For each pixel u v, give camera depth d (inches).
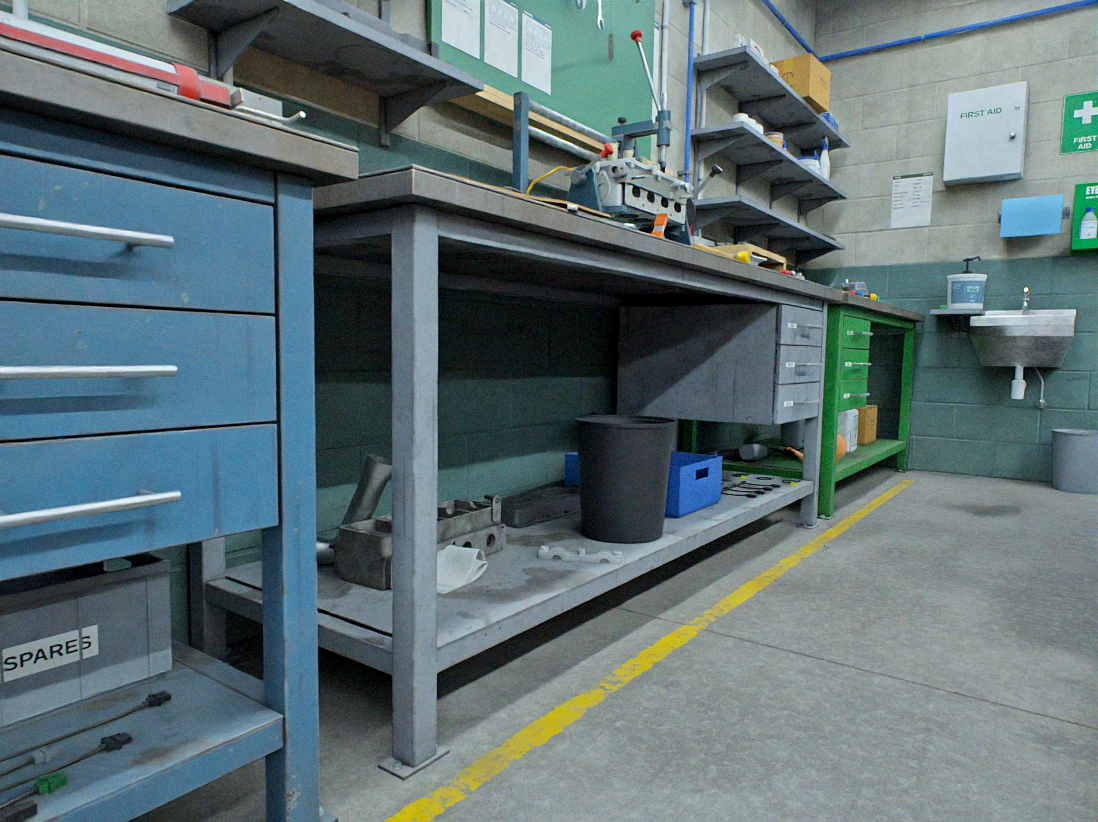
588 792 42.71
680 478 82.11
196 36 57.15
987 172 152.54
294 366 35.81
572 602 57.82
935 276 164.69
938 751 47.87
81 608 36.90
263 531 36.92
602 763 45.76
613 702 53.79
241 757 35.10
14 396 26.50
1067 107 148.71
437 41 76.05
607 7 101.22
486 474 88.79
